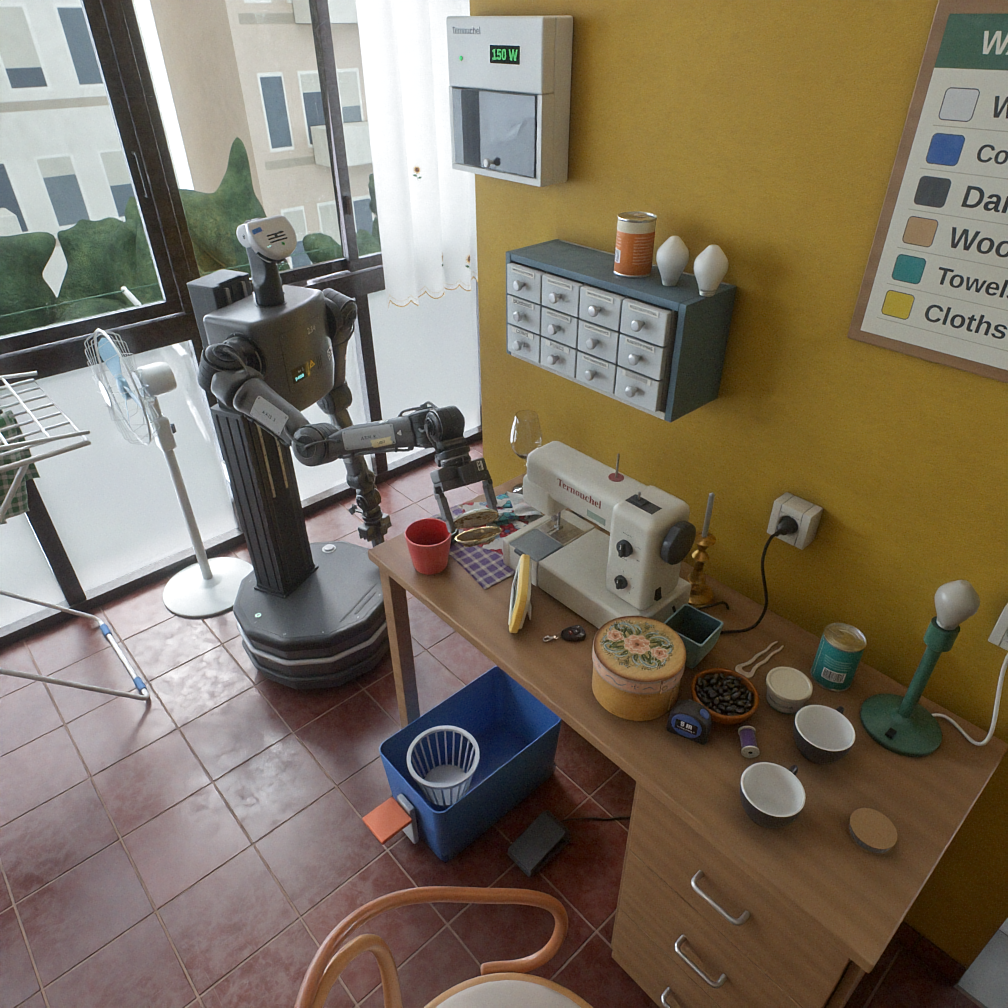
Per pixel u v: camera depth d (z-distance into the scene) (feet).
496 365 6.577
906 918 5.452
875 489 4.308
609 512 4.602
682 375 4.464
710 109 4.162
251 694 7.655
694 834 3.906
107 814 6.516
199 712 7.460
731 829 3.708
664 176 4.551
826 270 4.023
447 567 5.478
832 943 3.324
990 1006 5.221
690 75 4.172
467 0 8.540
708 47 4.033
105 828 6.398
